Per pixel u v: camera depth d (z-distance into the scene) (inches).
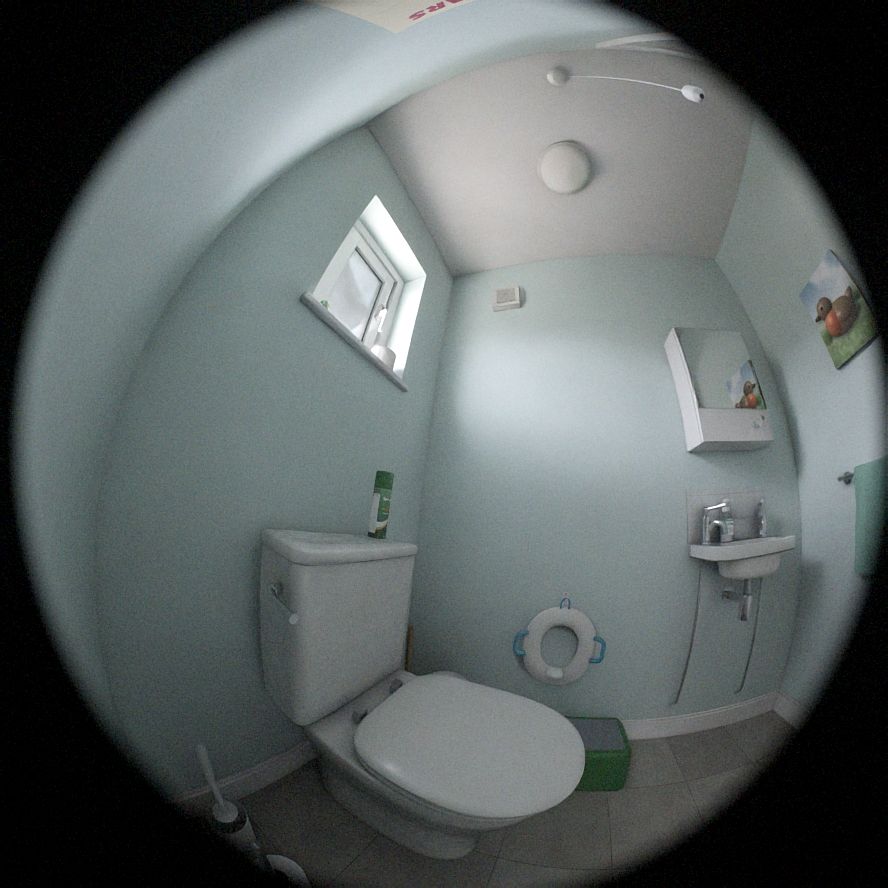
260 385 17.79
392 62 3.94
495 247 49.39
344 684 14.91
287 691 11.14
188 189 2.72
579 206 34.68
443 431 47.03
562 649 27.76
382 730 11.30
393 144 27.31
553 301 45.52
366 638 18.37
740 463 22.77
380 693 17.48
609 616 26.67
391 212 33.53
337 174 21.23
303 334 21.76
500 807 5.33
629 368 35.51
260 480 17.85
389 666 20.93
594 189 30.06
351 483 28.79
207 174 3.04
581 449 35.82
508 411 42.81
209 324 12.63
